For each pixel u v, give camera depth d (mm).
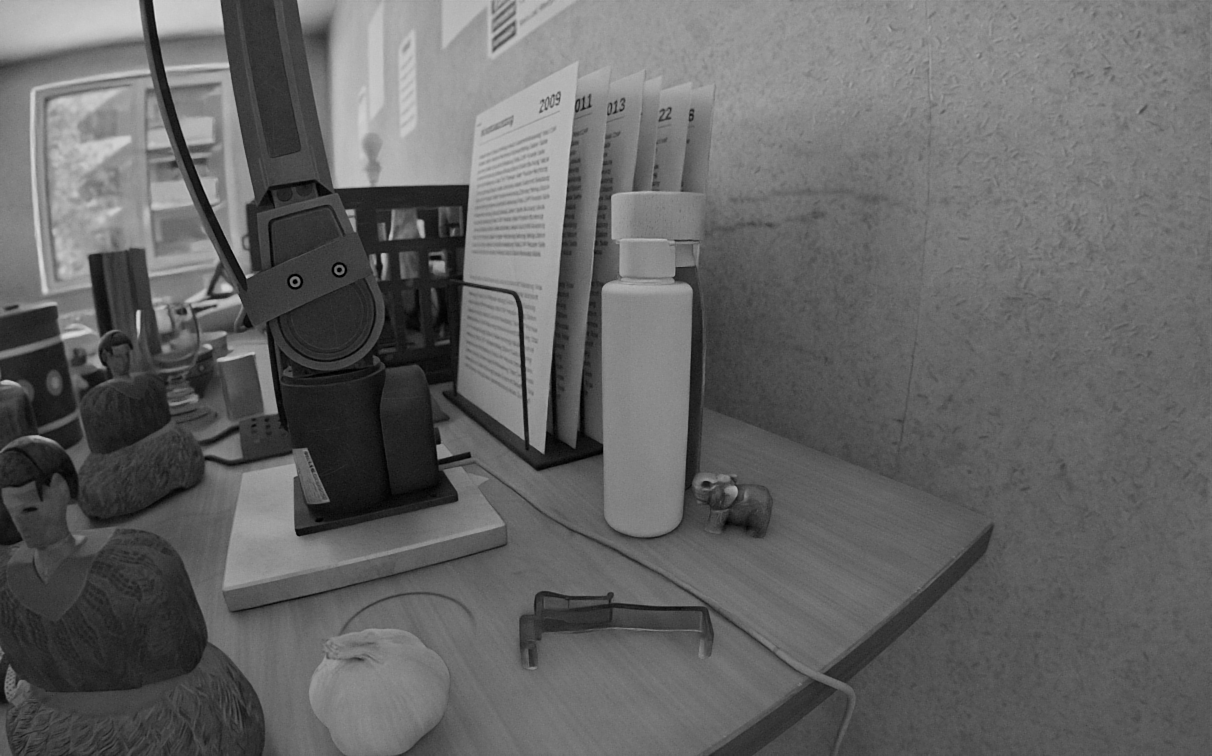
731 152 518
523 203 438
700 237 323
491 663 220
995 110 298
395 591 267
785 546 302
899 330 403
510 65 887
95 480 302
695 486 319
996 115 299
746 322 547
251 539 279
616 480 308
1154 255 231
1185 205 206
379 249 572
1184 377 225
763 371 539
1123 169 235
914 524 314
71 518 313
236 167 3080
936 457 391
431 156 1343
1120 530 270
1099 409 278
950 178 341
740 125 500
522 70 853
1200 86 174
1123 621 266
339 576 264
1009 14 266
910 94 349
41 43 1917
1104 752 269
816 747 538
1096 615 285
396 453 321
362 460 303
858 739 486
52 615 115
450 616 249
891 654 446
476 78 1022
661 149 444
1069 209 273
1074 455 296
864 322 430
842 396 462
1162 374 238
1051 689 313
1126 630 264
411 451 325
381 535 290
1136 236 238
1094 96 237
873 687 466
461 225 619
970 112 314
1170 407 235
